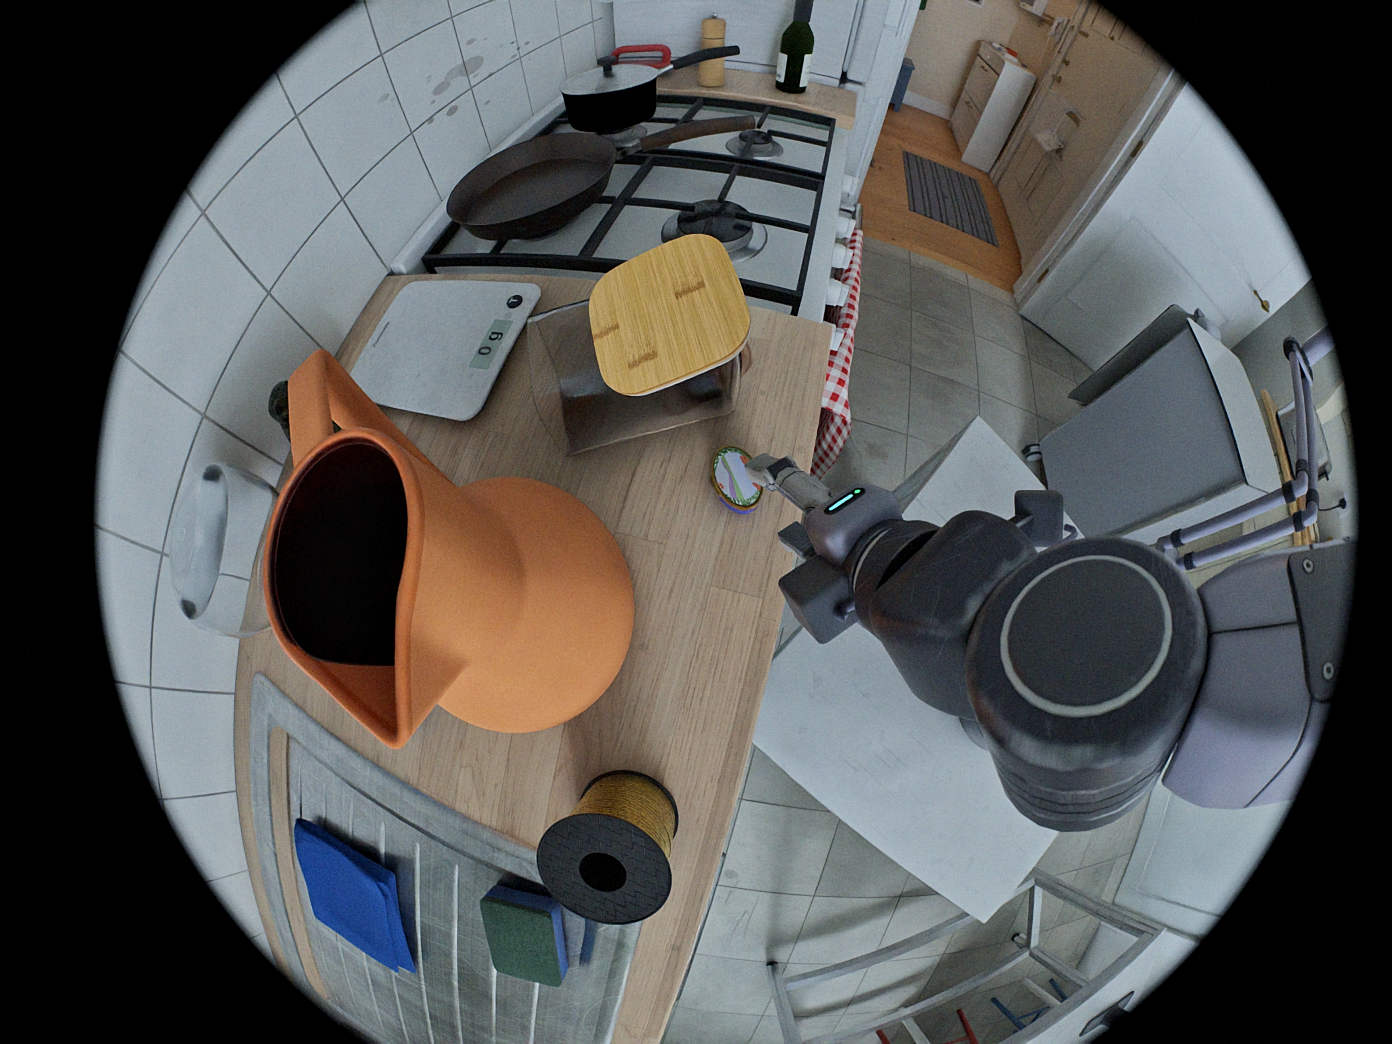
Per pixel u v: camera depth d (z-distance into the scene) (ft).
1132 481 2.914
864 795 1.559
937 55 5.829
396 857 0.837
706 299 0.817
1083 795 0.183
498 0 0.868
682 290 0.832
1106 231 3.276
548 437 1.218
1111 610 0.204
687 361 0.821
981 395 4.853
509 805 0.933
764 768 3.637
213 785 0.605
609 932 0.833
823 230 1.710
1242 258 1.819
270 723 0.872
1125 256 3.352
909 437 4.608
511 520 0.650
